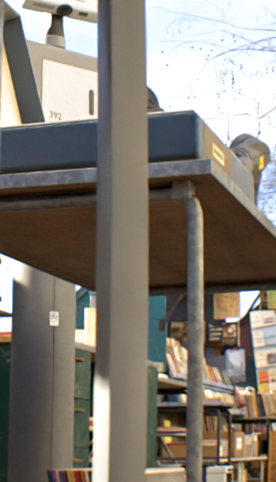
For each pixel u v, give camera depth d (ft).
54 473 6.563
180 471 7.126
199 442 4.669
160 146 4.956
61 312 8.736
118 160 2.123
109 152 2.131
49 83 8.978
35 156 5.180
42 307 8.711
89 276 7.646
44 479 8.385
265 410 31.164
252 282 7.697
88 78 9.210
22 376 8.633
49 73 8.997
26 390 8.585
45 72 8.977
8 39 6.797
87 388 15.716
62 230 6.101
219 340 31.671
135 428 2.012
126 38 2.188
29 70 6.692
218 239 6.270
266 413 31.131
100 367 2.064
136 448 2.003
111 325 2.045
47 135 5.182
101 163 2.164
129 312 2.060
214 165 4.849
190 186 4.947
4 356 14.833
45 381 8.570
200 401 4.714
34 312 8.713
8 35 6.804
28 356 8.645
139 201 2.117
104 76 2.193
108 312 2.057
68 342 8.729
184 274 7.499
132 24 2.200
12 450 8.564
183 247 6.527
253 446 29.334
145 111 2.164
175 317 32.668
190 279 4.848
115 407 2.010
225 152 5.385
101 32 2.230
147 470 6.539
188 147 4.904
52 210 5.610
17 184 5.128
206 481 21.799
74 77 9.131
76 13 9.378
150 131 4.991
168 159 4.940
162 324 26.085
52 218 5.799
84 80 9.183
